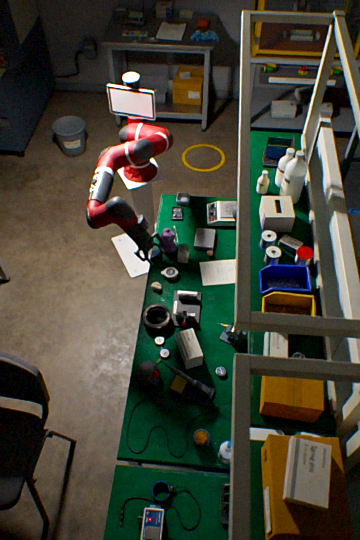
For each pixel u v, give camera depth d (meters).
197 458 1.733
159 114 4.126
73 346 2.880
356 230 2.213
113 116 4.381
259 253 1.745
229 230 2.445
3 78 3.450
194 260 2.320
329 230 1.827
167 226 2.463
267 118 4.054
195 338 1.944
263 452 1.268
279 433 1.507
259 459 1.287
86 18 4.068
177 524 1.598
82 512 2.308
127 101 2.374
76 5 3.987
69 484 2.388
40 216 3.571
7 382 2.034
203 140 4.155
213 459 1.731
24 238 3.432
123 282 3.183
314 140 2.227
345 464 1.277
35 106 4.103
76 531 2.257
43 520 2.251
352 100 1.430
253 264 1.713
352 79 1.457
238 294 0.957
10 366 1.928
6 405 2.647
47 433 2.061
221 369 1.940
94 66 4.424
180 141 4.146
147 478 1.690
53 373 2.768
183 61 4.307
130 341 2.901
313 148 2.237
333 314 1.685
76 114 4.401
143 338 2.047
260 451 1.300
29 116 3.983
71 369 2.784
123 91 2.333
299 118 4.054
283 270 1.632
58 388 2.710
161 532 1.554
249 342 1.515
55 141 4.146
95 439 2.529
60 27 4.151
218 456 1.737
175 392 1.871
